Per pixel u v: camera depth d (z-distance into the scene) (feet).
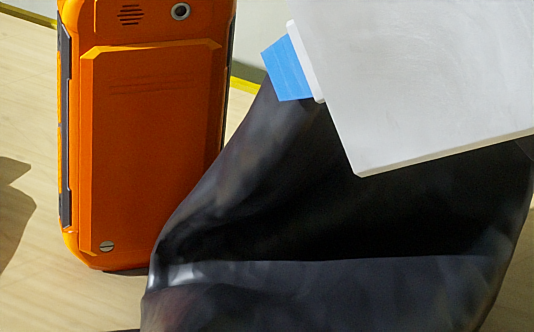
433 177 1.536
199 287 1.381
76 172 1.444
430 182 1.536
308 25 0.859
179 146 1.455
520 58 0.720
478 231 1.494
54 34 2.015
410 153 0.823
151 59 1.371
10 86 1.882
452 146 0.790
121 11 1.330
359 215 1.543
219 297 1.349
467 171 1.528
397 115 0.820
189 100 1.420
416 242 1.500
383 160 0.847
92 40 1.343
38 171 1.718
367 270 1.463
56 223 1.632
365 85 0.835
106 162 1.438
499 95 0.743
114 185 1.462
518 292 1.603
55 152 1.757
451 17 0.752
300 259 1.526
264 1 2.446
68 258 1.578
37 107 1.844
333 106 0.869
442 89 0.779
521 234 1.701
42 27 2.030
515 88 0.731
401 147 0.828
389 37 0.800
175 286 1.425
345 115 0.862
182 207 1.435
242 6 2.472
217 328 1.296
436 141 0.800
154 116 1.419
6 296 1.512
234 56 2.545
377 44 0.811
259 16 2.470
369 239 1.521
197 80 1.406
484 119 0.760
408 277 1.444
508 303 1.584
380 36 0.806
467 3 0.737
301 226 1.539
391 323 1.377
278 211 1.514
